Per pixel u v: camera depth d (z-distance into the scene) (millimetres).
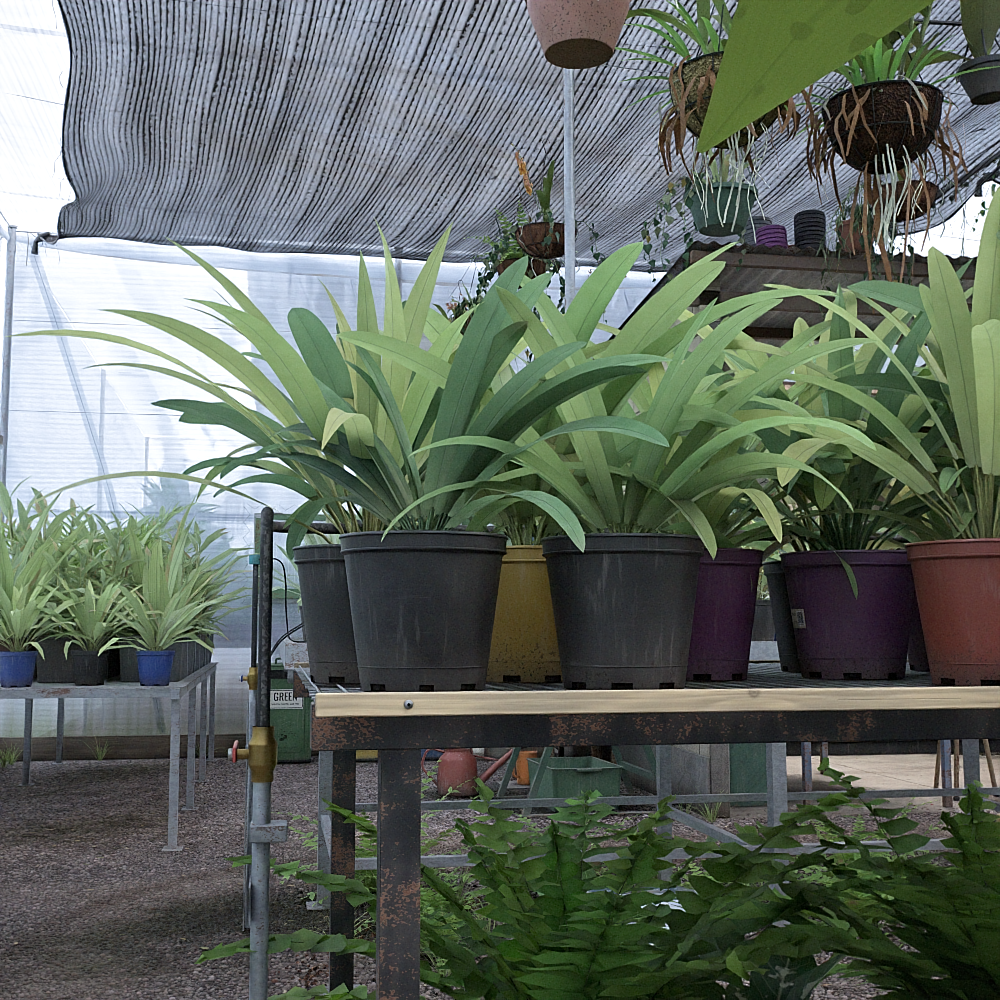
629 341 1258
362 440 1222
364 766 7652
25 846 4882
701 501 1373
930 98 2167
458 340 1553
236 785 6729
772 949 1540
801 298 5908
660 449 1180
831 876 4102
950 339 1217
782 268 5775
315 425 1251
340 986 1776
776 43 120
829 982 3015
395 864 1076
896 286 1384
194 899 3934
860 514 1445
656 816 1947
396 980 1067
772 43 120
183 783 6839
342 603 1294
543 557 1319
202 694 6945
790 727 1152
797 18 119
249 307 1260
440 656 1115
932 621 1262
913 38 2234
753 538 1536
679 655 1169
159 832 5222
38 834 5148
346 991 1756
